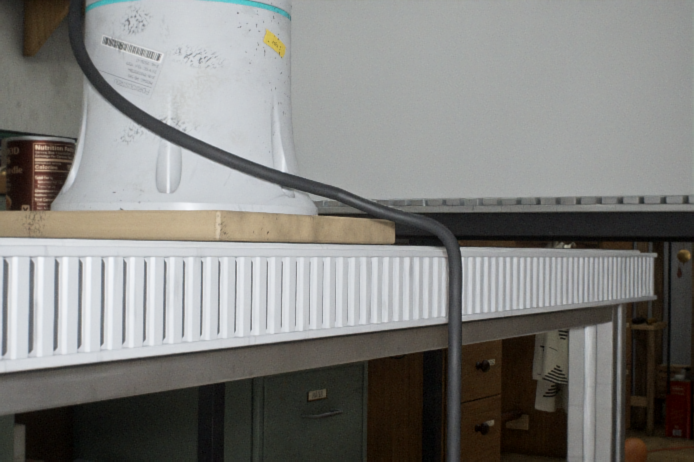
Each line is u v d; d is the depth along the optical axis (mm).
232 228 594
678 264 5452
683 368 4875
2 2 2729
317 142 2050
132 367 525
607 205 1770
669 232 1728
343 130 2022
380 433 3358
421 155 1938
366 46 2000
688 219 1713
